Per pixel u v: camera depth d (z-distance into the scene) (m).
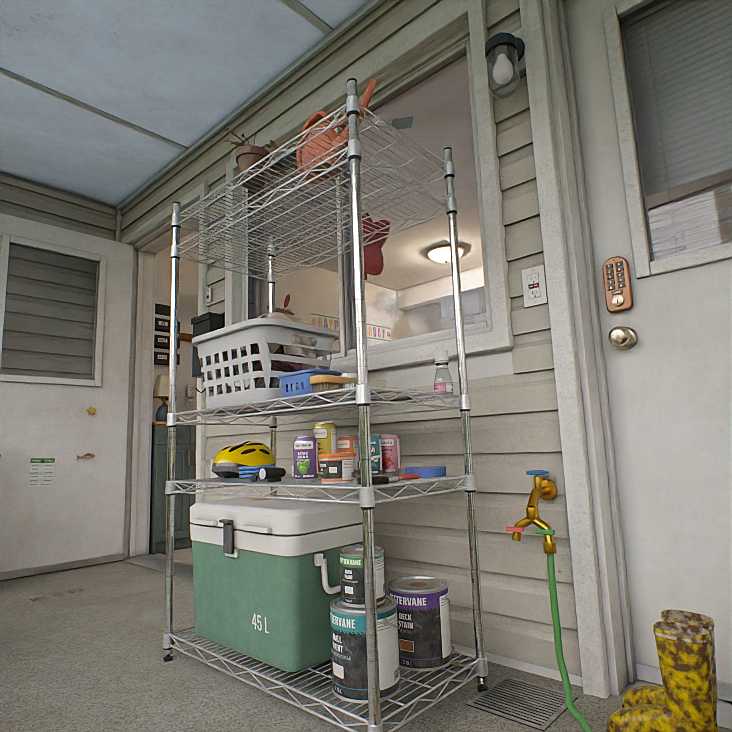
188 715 1.261
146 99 2.585
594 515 1.352
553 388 1.443
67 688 1.430
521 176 1.566
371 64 2.027
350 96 1.240
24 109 2.620
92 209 3.561
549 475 1.429
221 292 2.666
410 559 1.719
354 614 1.159
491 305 1.579
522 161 1.568
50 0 1.999
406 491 1.769
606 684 1.277
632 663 1.337
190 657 1.624
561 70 1.579
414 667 1.283
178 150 3.032
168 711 1.284
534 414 1.484
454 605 1.605
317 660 1.347
